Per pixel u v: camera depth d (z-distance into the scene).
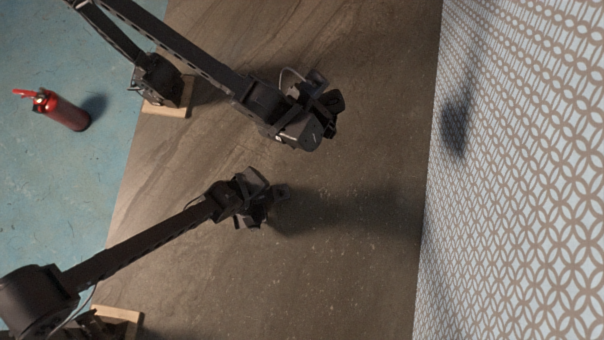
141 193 1.105
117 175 1.849
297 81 1.160
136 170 1.120
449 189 0.875
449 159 0.907
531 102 0.564
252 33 1.200
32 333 0.515
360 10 1.202
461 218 0.775
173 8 1.229
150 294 1.044
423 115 1.122
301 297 1.028
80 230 1.799
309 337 1.006
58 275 0.569
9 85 1.972
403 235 1.052
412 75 1.150
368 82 1.150
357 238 1.055
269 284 1.038
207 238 1.070
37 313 0.511
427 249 0.978
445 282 0.813
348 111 1.133
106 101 1.933
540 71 0.551
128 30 2.014
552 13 0.542
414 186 1.079
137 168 1.121
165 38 0.661
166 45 0.662
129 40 0.877
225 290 1.039
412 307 1.012
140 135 1.142
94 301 1.046
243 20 1.210
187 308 1.033
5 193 1.851
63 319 0.561
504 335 0.544
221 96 1.159
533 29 0.590
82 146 1.887
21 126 1.922
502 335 0.549
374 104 1.135
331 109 0.867
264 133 0.789
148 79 0.967
